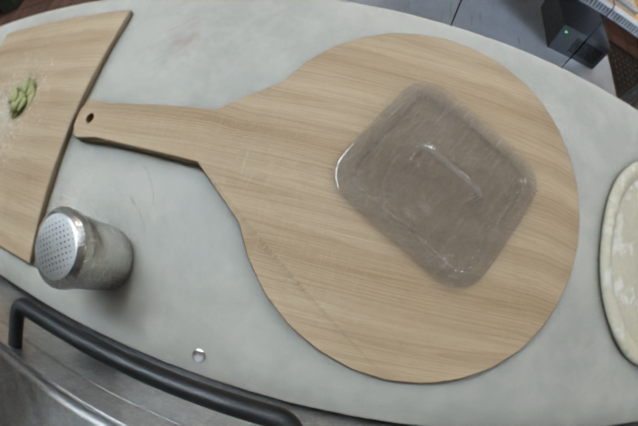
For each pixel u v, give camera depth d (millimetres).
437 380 315
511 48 396
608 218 343
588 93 387
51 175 355
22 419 154
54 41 397
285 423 172
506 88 372
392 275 331
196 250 350
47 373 174
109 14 400
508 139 360
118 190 362
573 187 356
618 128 378
